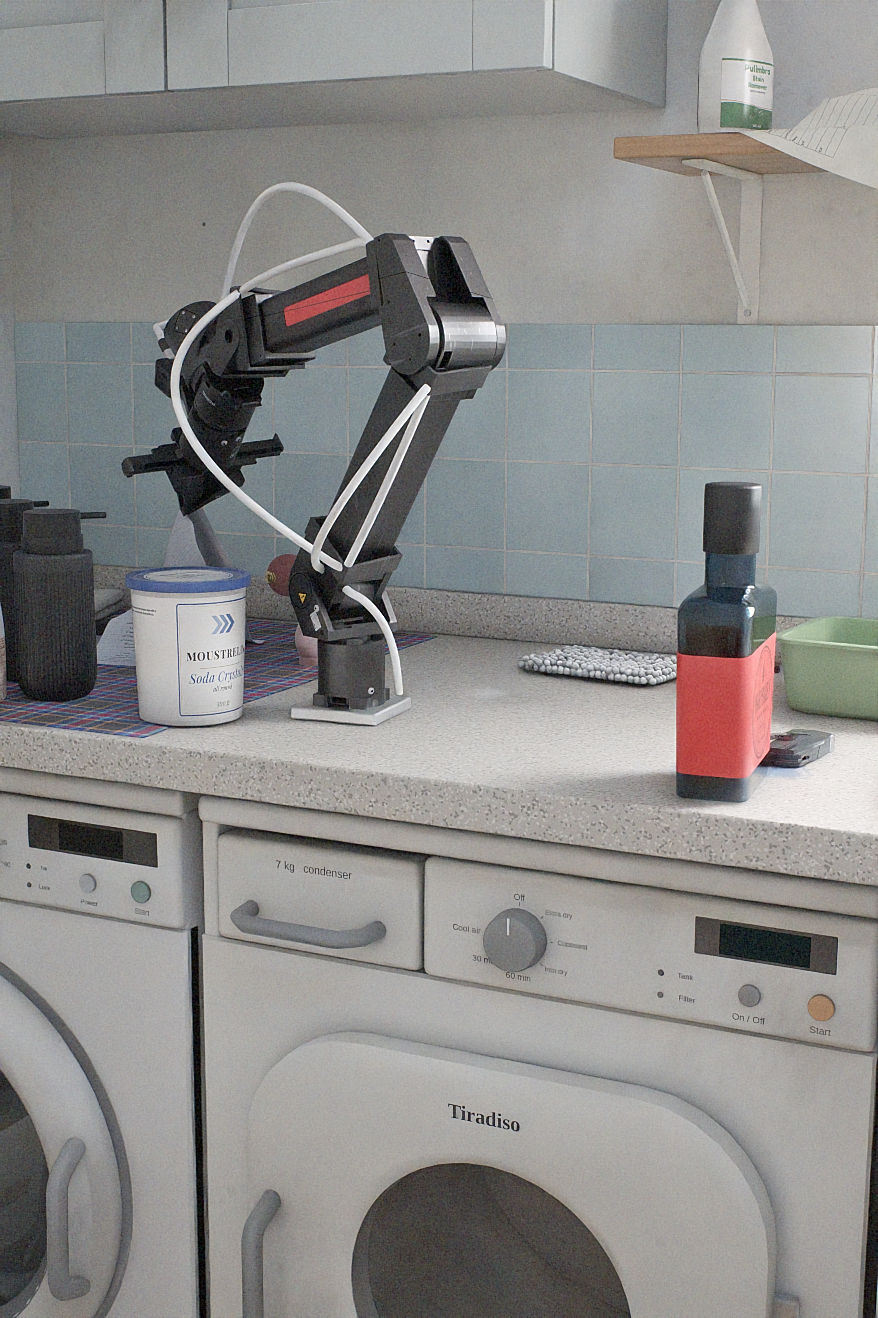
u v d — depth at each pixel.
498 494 2.011
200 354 1.695
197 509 1.840
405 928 1.489
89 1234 1.656
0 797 1.663
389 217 2.021
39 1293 1.694
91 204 2.193
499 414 1.994
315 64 1.676
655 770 1.434
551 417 1.968
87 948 1.655
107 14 1.765
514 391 1.982
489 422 2.001
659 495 1.928
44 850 1.648
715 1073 1.395
